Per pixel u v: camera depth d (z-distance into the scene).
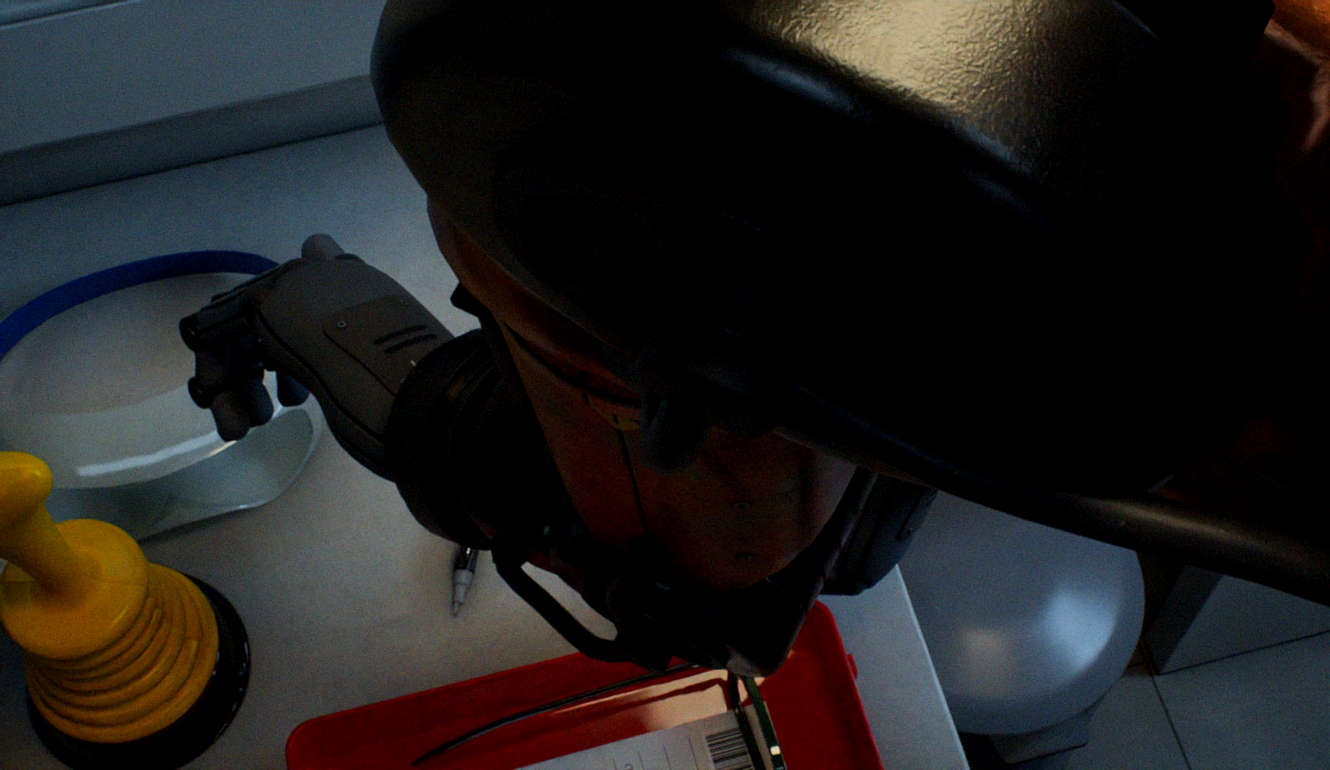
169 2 0.852
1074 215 0.152
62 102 0.892
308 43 0.900
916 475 0.184
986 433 0.182
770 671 0.474
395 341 0.562
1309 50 0.158
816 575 0.474
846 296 0.167
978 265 0.155
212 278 0.983
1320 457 0.180
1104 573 1.451
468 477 0.508
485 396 0.521
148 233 0.998
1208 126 0.159
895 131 0.149
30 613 0.772
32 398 0.950
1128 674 1.804
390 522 0.912
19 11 0.838
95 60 0.873
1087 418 0.174
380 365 0.554
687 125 0.157
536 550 0.504
